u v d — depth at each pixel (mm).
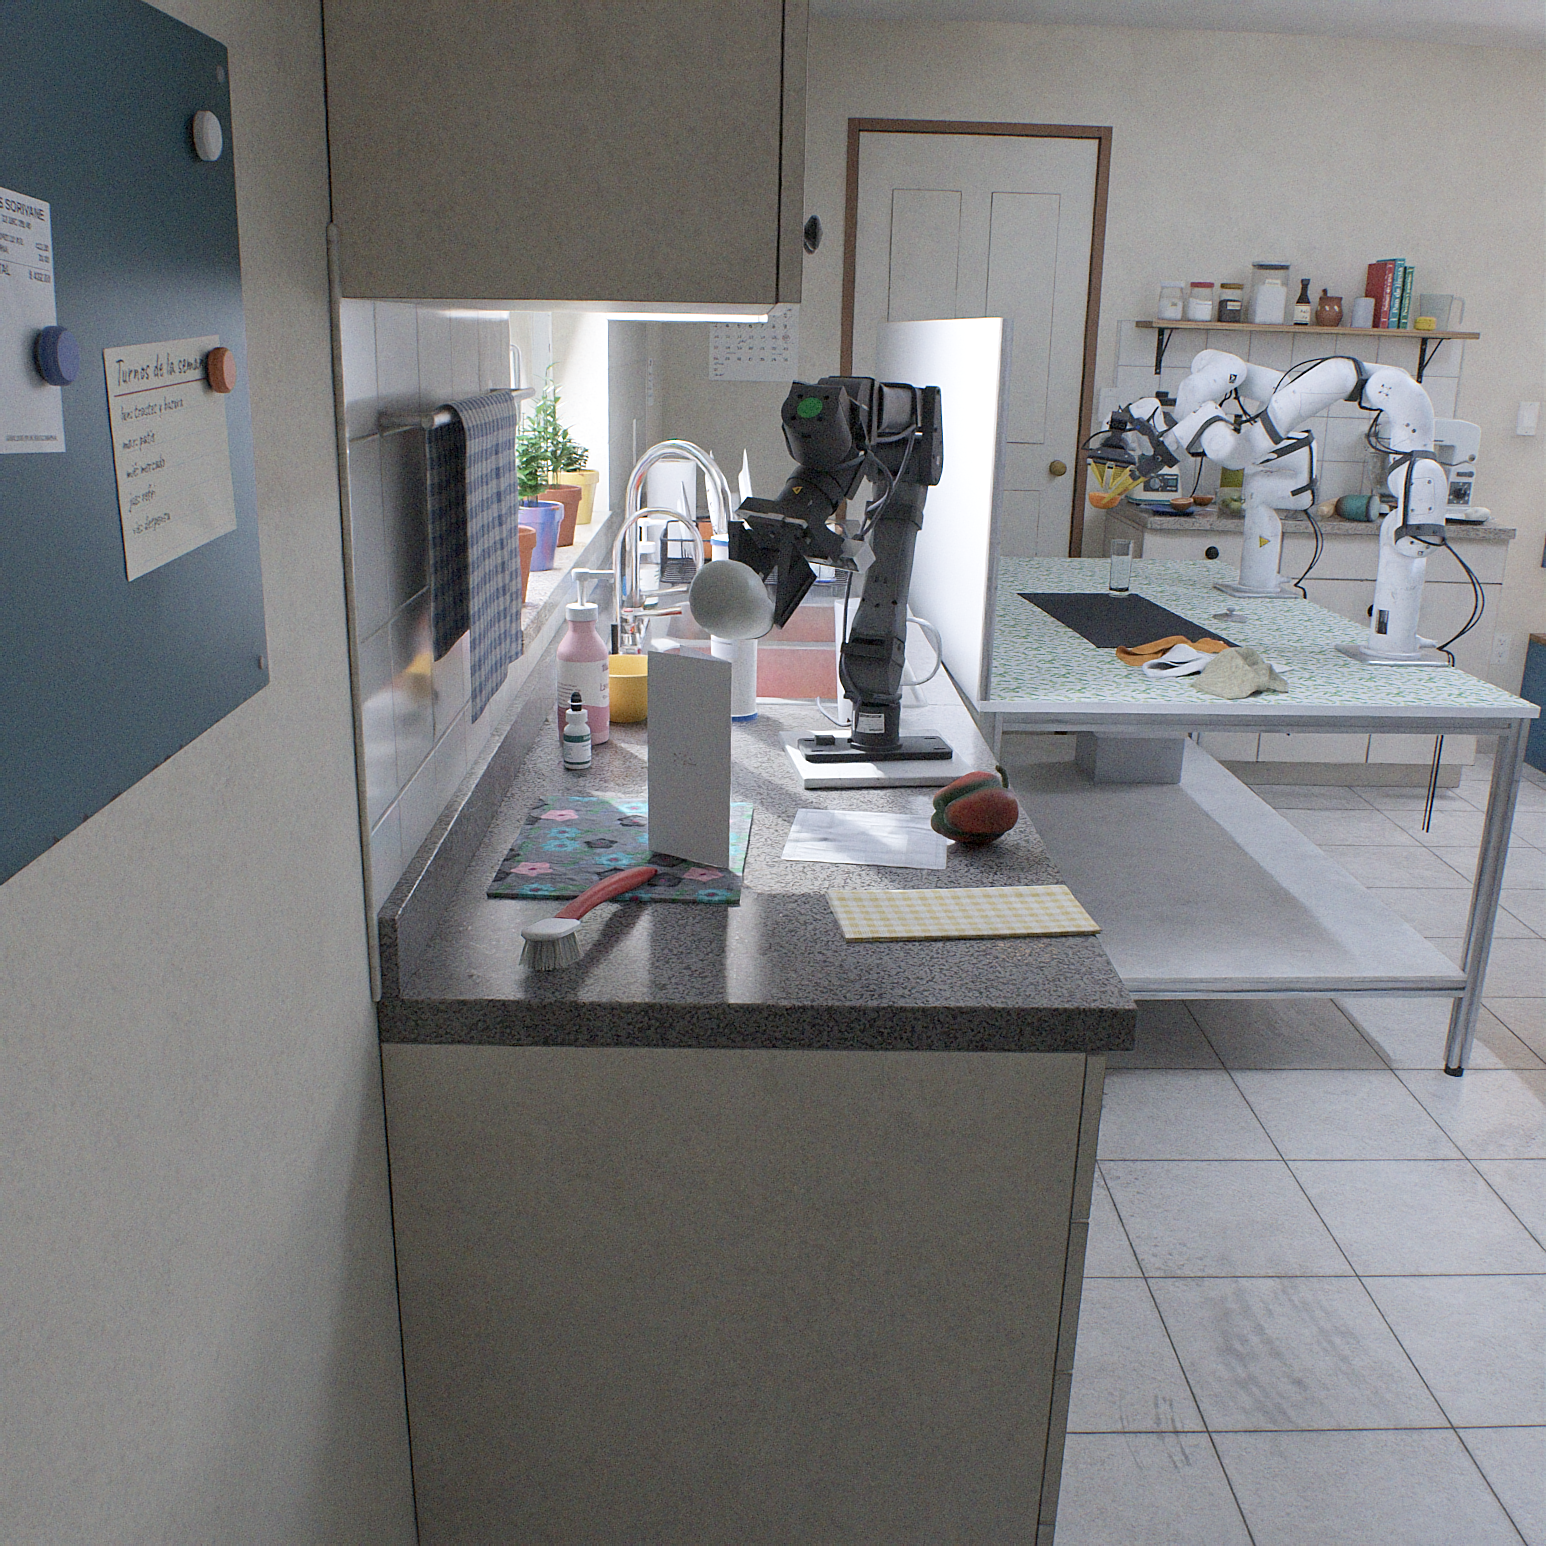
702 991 1202
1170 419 3553
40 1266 604
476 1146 1216
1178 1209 2501
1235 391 3691
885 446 1792
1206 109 4713
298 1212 971
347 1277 1096
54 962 617
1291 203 4801
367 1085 1153
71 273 605
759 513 1514
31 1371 595
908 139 4751
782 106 988
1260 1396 2050
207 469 768
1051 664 2991
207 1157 801
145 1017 714
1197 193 4790
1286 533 4609
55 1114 618
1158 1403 2035
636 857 1492
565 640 1871
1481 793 4881
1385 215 4814
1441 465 4885
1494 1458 1930
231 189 793
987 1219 1243
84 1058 646
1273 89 4697
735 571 1402
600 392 3007
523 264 1014
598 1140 1215
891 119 4708
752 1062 1196
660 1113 1209
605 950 1277
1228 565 4379
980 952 1289
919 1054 1196
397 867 1230
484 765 1562
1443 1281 2309
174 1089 753
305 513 966
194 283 744
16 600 567
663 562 3072
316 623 997
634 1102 1205
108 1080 672
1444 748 4823
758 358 4924
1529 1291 2283
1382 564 3075
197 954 784
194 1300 781
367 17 966
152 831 721
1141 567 4295
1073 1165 1228
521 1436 1303
